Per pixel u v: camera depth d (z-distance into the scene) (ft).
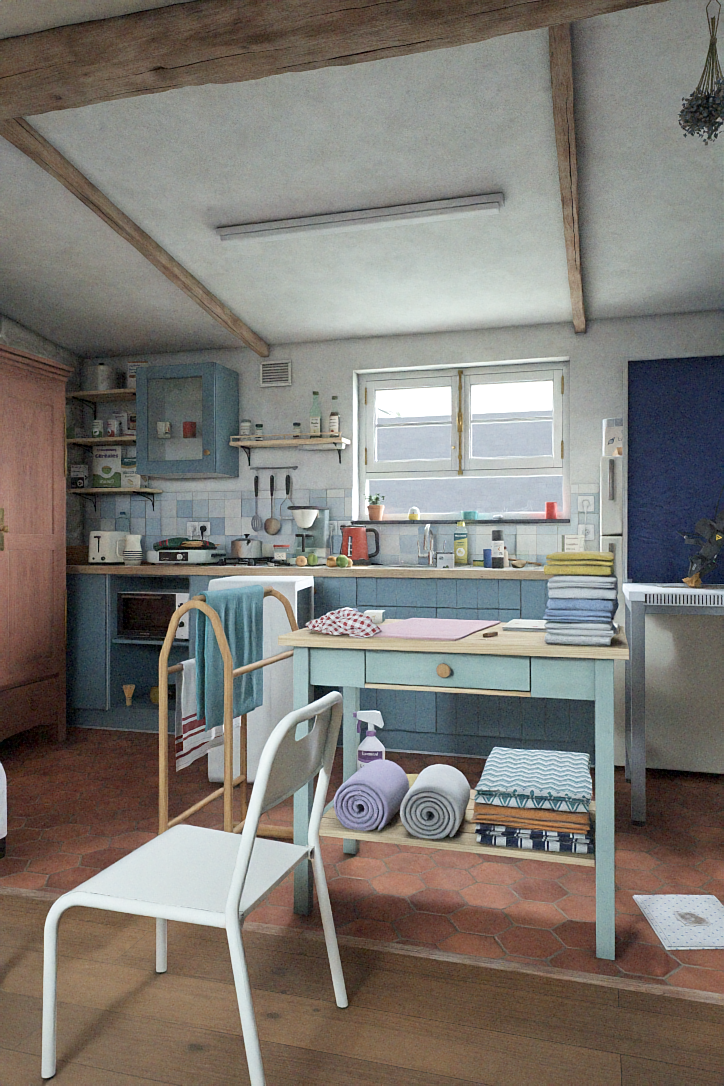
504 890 7.790
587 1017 5.737
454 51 7.604
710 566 10.023
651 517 11.344
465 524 14.264
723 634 11.206
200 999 5.958
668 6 7.005
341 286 12.678
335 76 7.994
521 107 8.349
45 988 5.089
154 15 7.183
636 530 11.411
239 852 4.680
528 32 7.342
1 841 8.225
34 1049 5.395
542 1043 5.442
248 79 7.470
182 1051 5.360
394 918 7.214
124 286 12.993
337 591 12.951
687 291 12.431
